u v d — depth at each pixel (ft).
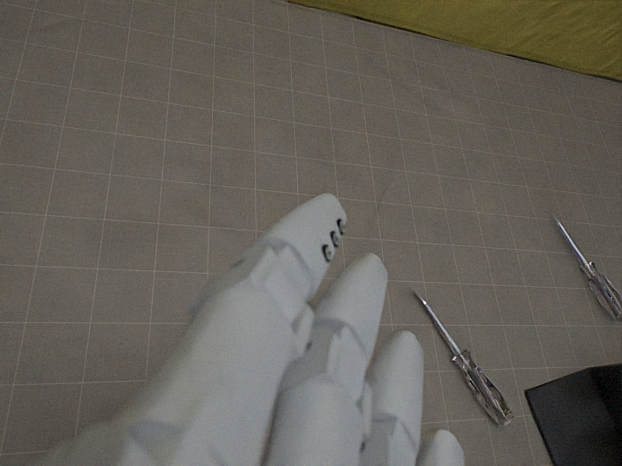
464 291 1.473
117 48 1.413
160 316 1.137
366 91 1.694
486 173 1.728
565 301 1.598
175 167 1.315
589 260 1.720
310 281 0.247
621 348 1.595
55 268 1.102
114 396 1.035
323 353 0.232
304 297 0.236
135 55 1.424
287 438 0.187
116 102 1.337
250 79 1.536
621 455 1.392
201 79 1.470
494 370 1.390
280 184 1.408
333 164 1.506
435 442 0.317
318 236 0.267
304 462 0.171
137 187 1.253
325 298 0.299
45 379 1.005
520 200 1.729
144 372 1.075
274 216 1.356
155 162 1.300
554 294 1.594
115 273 1.143
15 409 0.966
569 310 1.587
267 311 0.183
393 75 1.779
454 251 1.525
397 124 1.678
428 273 1.455
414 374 0.313
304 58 1.658
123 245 1.177
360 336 0.269
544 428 1.342
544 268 1.628
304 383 0.217
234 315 0.169
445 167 1.670
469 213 1.617
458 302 1.448
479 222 1.615
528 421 1.357
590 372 1.482
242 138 1.430
